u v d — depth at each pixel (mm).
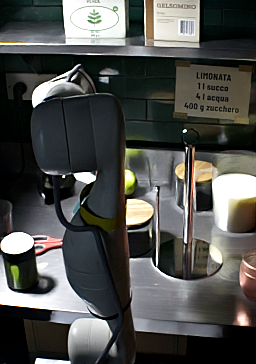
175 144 1806
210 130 1767
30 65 1652
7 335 1652
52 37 1542
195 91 1714
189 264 1487
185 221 1450
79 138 718
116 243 833
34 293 1416
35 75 1756
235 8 1588
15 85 1755
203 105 1730
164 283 1436
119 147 735
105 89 1759
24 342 1629
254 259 1397
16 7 1681
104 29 1512
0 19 1706
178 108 1747
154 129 1794
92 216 805
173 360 1543
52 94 893
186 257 1498
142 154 1807
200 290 1410
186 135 1787
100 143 723
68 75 979
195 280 1442
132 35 1535
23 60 1755
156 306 1368
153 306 1368
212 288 1415
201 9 1458
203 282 1435
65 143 717
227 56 1438
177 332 1341
